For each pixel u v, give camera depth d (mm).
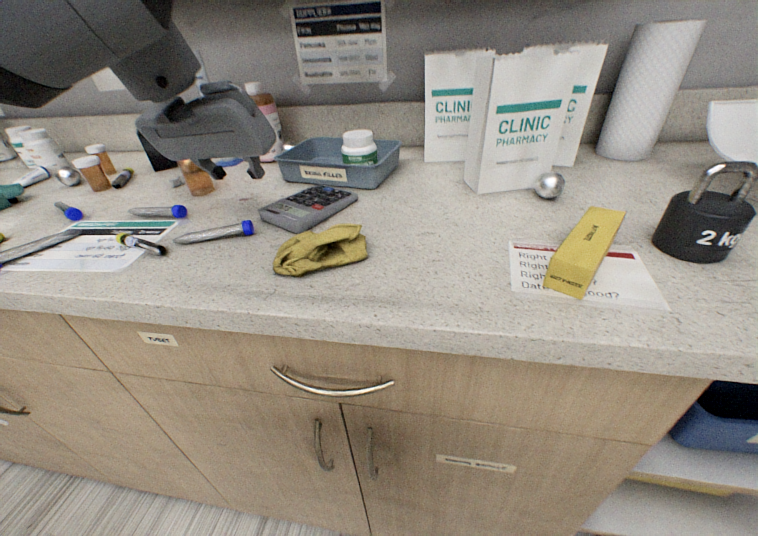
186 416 600
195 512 1002
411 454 526
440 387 406
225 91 383
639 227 448
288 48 755
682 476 461
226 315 378
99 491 1069
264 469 688
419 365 388
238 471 725
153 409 608
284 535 940
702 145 677
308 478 672
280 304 374
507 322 328
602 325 316
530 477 499
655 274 369
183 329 434
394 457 544
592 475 463
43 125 971
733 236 353
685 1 594
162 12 279
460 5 654
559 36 655
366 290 383
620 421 381
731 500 635
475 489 559
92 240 532
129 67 348
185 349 463
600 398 364
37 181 795
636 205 497
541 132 517
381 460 559
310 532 941
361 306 362
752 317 311
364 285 391
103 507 1031
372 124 798
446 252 433
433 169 677
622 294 347
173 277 433
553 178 507
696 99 655
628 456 420
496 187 563
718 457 477
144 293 409
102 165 785
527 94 482
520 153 533
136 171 811
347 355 402
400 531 766
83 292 420
